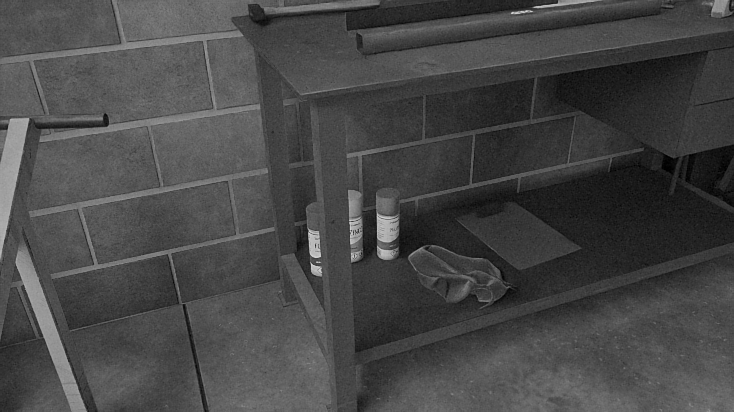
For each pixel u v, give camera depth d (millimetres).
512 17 1279
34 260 1201
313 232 1611
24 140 1181
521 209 1966
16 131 1189
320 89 1021
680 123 1462
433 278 1628
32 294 1238
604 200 2010
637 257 1726
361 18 1358
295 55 1199
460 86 1156
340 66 1130
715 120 1472
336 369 1384
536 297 1581
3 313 1087
